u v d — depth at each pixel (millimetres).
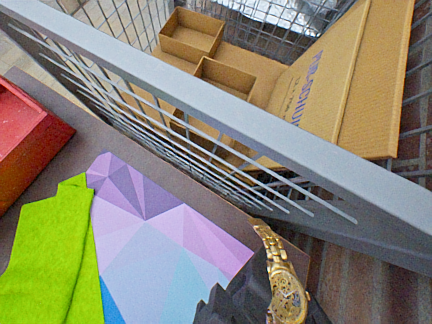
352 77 413
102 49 246
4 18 423
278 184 314
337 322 322
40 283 333
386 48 365
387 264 287
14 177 378
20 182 395
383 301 275
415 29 449
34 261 361
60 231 377
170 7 1062
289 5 970
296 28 929
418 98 281
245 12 1007
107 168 432
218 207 394
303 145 185
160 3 1535
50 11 280
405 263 216
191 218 385
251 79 757
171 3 1035
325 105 430
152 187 412
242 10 1008
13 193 393
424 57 387
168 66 231
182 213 390
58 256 360
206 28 984
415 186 169
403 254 199
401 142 346
